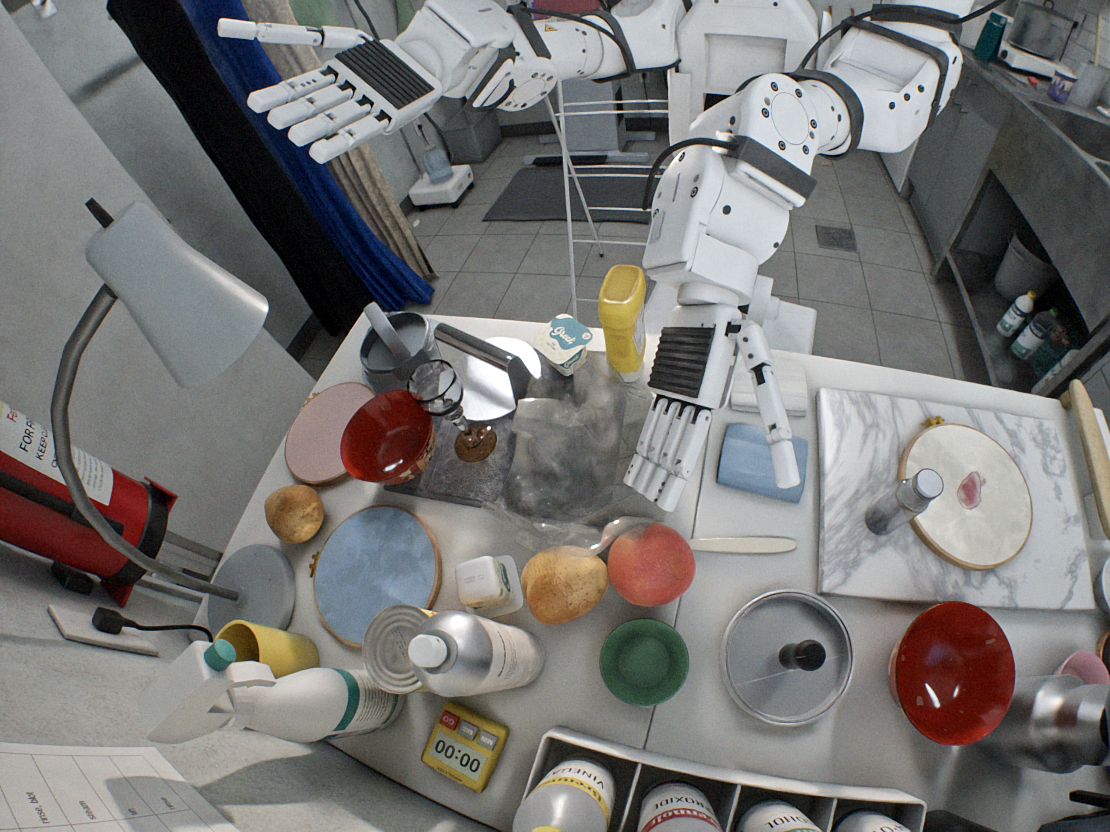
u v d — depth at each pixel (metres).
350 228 1.683
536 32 0.400
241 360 1.479
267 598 0.444
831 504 0.392
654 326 1.240
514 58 0.371
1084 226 0.674
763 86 0.269
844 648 0.326
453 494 0.496
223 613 0.440
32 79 0.552
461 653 0.237
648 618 0.365
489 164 2.846
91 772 0.137
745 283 0.323
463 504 0.489
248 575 0.463
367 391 0.601
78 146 0.740
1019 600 0.291
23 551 0.341
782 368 0.494
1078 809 0.176
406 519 0.480
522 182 2.582
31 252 0.707
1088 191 0.641
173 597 0.585
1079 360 0.727
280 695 0.248
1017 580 0.301
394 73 0.293
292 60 1.197
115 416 1.037
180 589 0.613
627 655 0.371
